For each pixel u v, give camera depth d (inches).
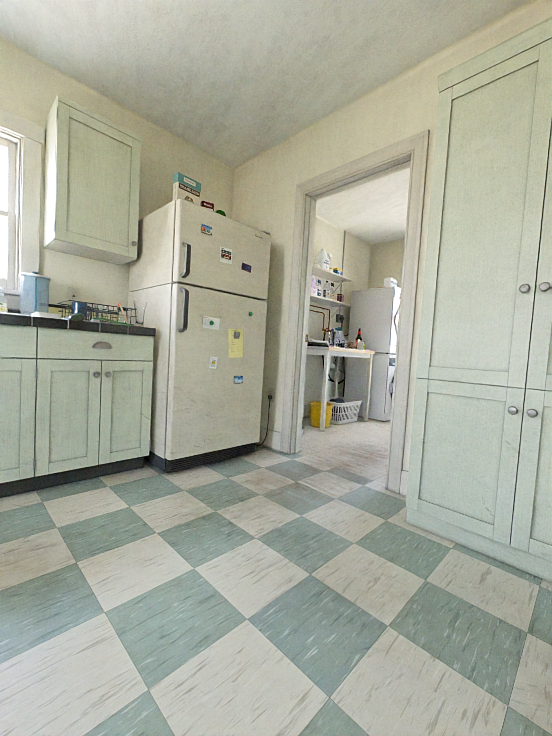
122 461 80.92
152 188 102.26
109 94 89.54
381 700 30.61
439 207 59.20
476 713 29.97
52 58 79.12
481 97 54.91
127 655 33.56
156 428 83.56
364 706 30.00
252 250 92.13
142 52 76.03
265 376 111.26
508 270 52.14
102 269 93.95
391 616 40.66
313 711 29.34
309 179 97.18
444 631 38.88
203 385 84.10
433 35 67.99
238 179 122.12
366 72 77.79
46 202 80.80
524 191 50.75
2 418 61.59
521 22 62.07
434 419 59.92
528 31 49.32
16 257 80.74
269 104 89.69
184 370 79.88
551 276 48.19
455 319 57.53
